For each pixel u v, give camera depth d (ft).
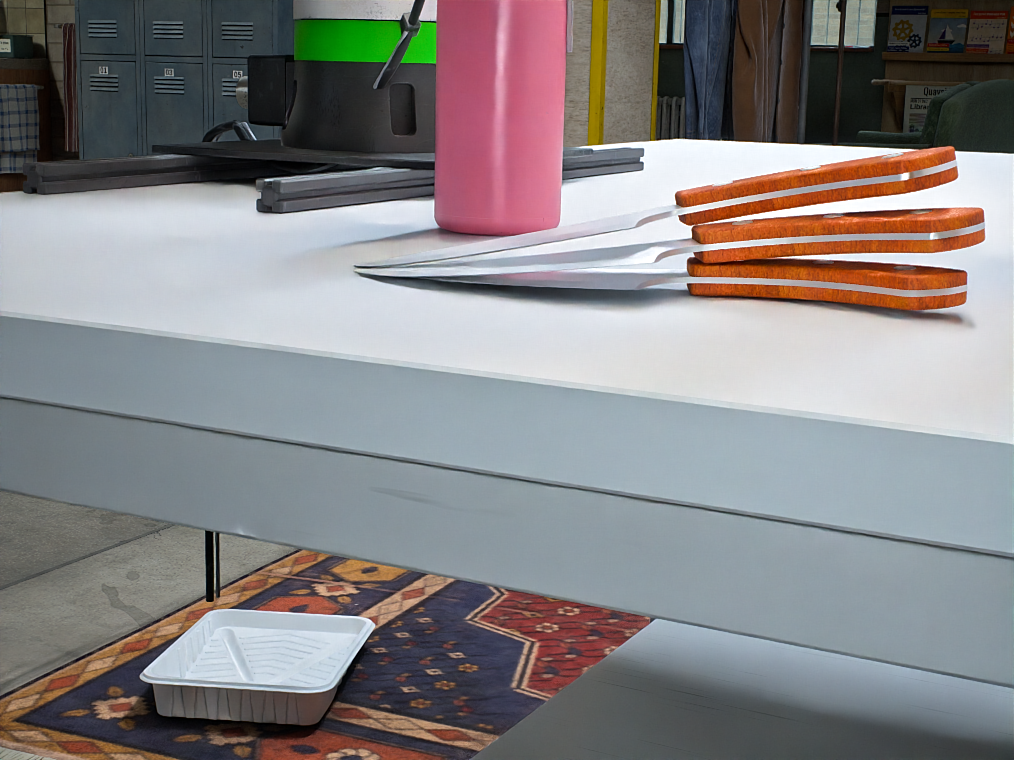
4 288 2.088
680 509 1.560
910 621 1.469
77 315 1.888
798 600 1.518
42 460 1.958
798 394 1.527
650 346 1.770
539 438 1.584
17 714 7.544
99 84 18.948
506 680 8.089
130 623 8.811
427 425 1.645
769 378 1.603
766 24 15.957
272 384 1.731
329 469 1.754
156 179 3.757
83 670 8.096
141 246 2.579
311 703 7.399
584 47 14.341
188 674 7.978
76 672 8.068
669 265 2.495
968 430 1.391
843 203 3.731
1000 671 1.437
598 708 5.859
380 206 3.383
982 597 1.434
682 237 2.908
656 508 1.573
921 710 5.915
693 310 2.039
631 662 6.318
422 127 3.861
